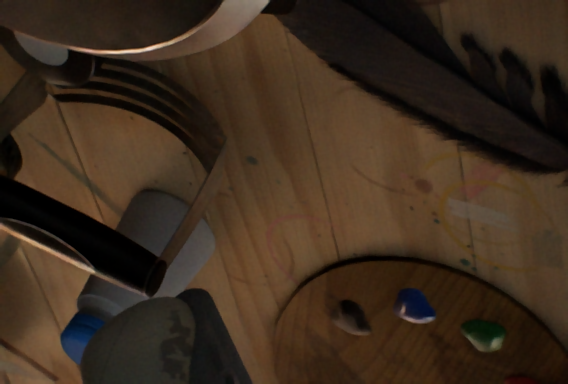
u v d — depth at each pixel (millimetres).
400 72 742
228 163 872
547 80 699
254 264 938
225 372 138
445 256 839
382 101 768
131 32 365
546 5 669
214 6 344
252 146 849
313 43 759
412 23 713
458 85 728
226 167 876
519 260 810
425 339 901
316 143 819
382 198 827
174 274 908
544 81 700
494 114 731
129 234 910
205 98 837
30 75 833
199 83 829
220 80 819
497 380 897
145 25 360
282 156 842
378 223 846
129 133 897
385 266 866
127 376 132
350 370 968
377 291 888
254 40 781
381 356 938
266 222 898
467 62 719
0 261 1096
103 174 944
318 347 966
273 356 1002
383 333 918
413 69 736
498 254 815
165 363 131
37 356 1184
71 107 906
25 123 944
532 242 794
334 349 959
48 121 929
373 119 782
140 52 370
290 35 765
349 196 840
